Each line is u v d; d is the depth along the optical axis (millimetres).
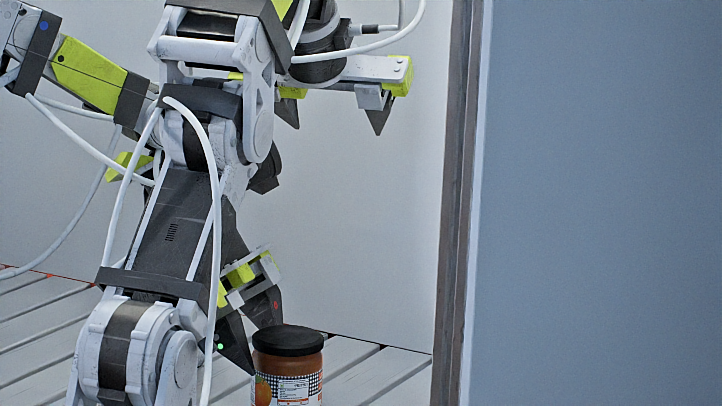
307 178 1811
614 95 1184
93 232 1957
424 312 1778
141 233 1320
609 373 1270
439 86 1719
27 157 1979
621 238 1246
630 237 1264
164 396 1244
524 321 1096
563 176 1119
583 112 1134
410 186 1756
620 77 1190
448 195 1012
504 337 1069
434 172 1740
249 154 1342
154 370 1247
